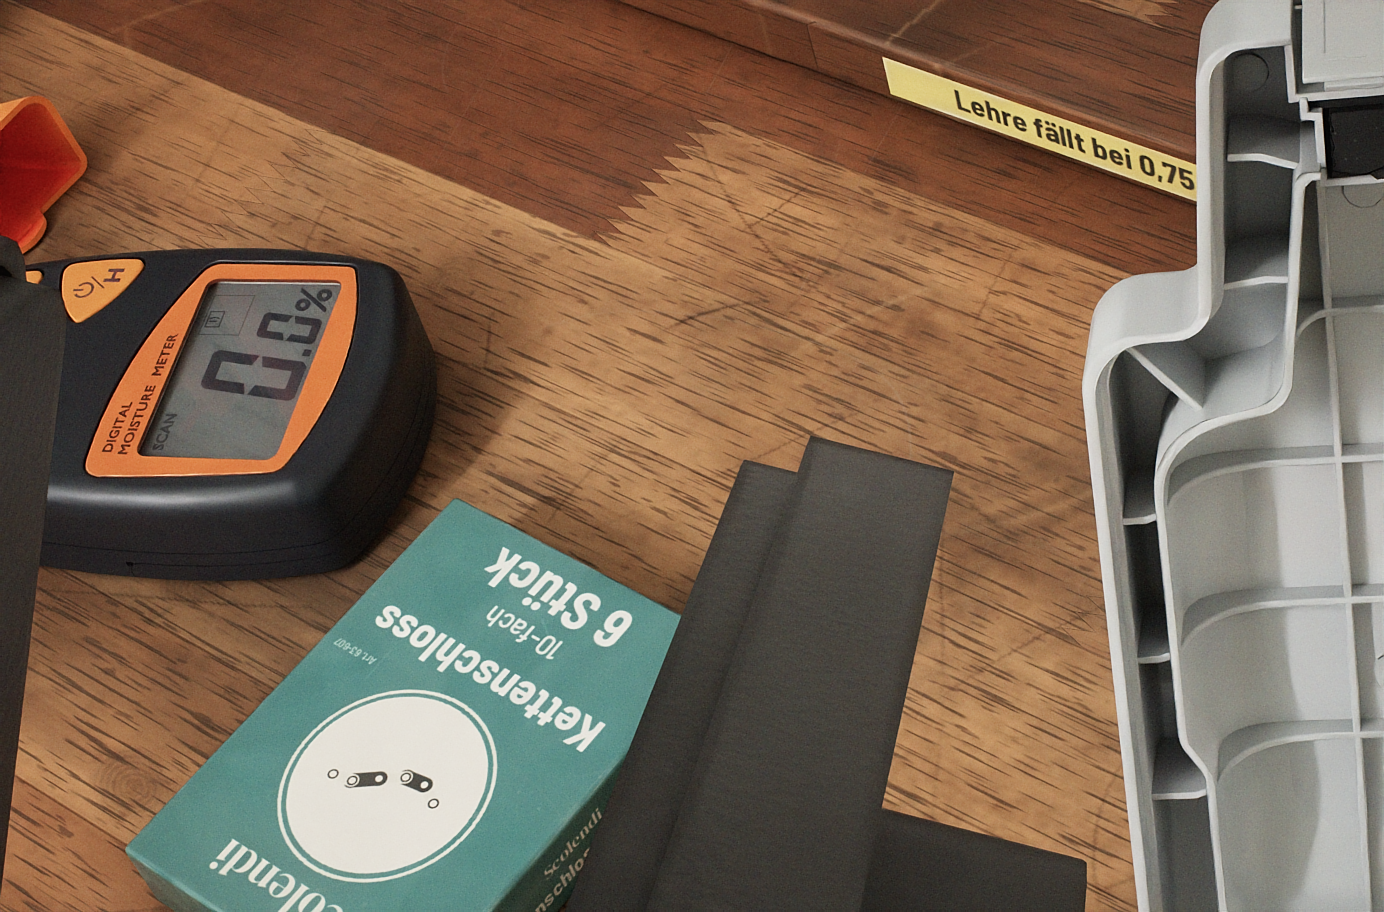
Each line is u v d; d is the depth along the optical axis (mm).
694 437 596
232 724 574
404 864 521
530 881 517
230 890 526
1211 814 416
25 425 102
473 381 620
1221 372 401
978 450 577
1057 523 561
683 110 660
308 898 521
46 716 587
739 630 88
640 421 602
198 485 579
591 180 652
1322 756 431
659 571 575
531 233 645
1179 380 395
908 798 528
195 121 696
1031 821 519
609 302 626
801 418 592
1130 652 411
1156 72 607
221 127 692
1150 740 425
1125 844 512
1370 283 397
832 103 650
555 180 654
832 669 84
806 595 88
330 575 594
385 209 661
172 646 591
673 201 641
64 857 563
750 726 80
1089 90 608
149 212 678
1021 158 626
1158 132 596
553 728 533
